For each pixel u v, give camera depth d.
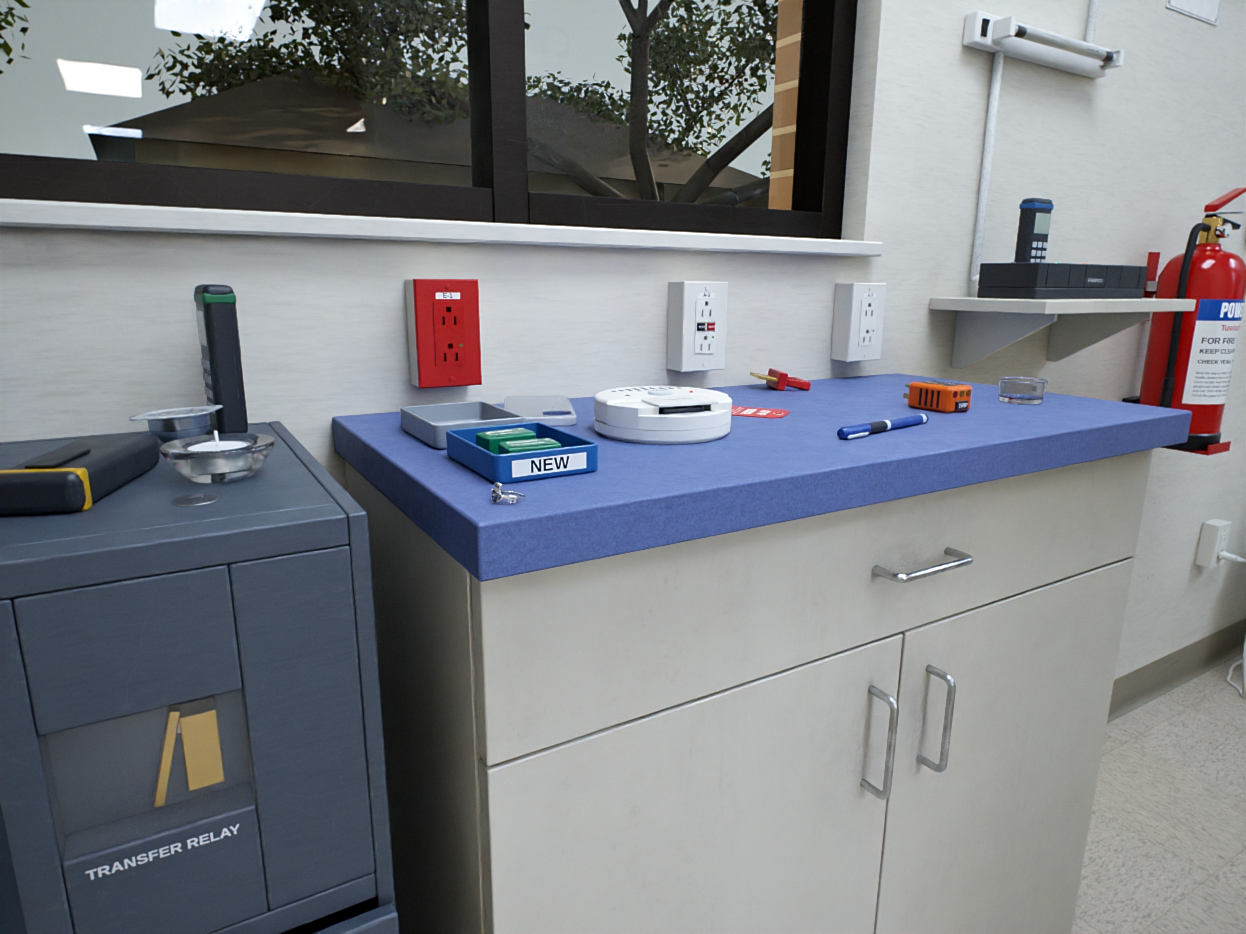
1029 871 0.999
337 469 0.837
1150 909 1.338
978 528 0.786
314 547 0.474
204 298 0.671
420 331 0.816
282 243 0.766
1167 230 1.616
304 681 0.488
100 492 0.500
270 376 0.784
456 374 0.846
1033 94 1.307
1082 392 1.572
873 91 1.127
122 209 0.676
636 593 0.576
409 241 0.828
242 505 0.498
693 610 0.608
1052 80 1.326
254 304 0.764
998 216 1.324
